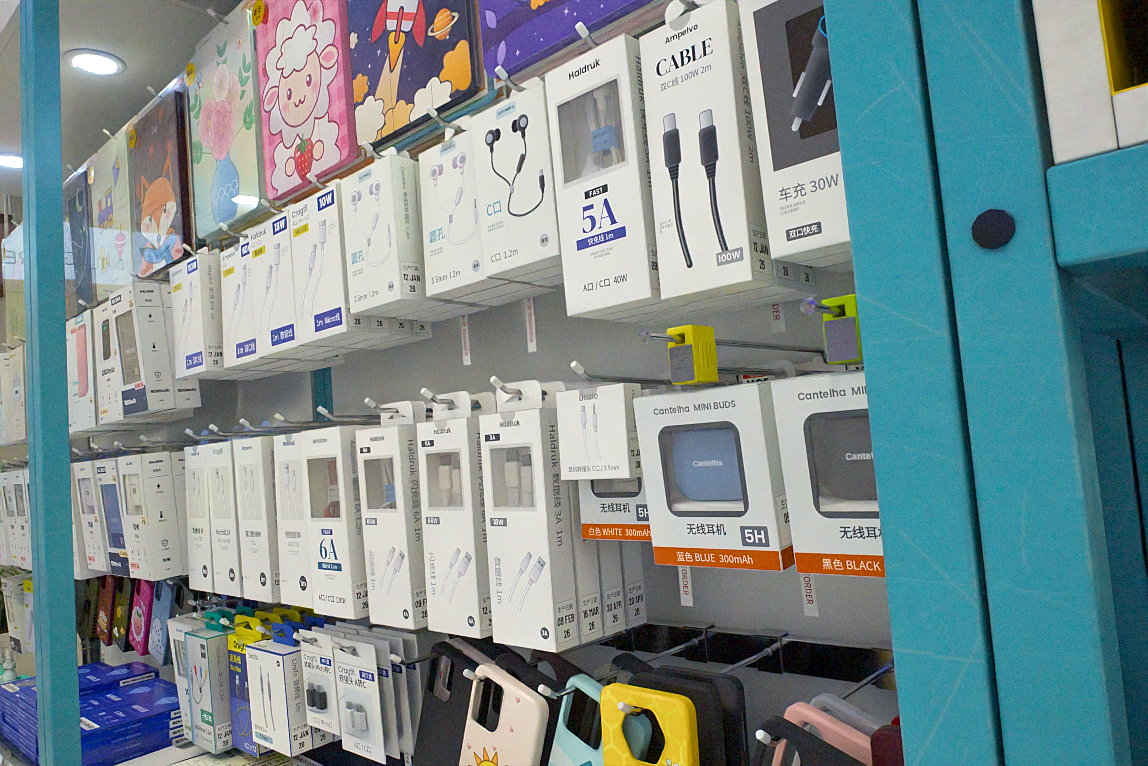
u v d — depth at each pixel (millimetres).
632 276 527
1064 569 221
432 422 689
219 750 957
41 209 930
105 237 1350
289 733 841
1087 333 546
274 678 859
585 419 565
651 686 576
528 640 602
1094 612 217
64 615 902
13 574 5221
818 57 439
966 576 239
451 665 784
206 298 979
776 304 562
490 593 632
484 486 637
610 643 798
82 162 1705
